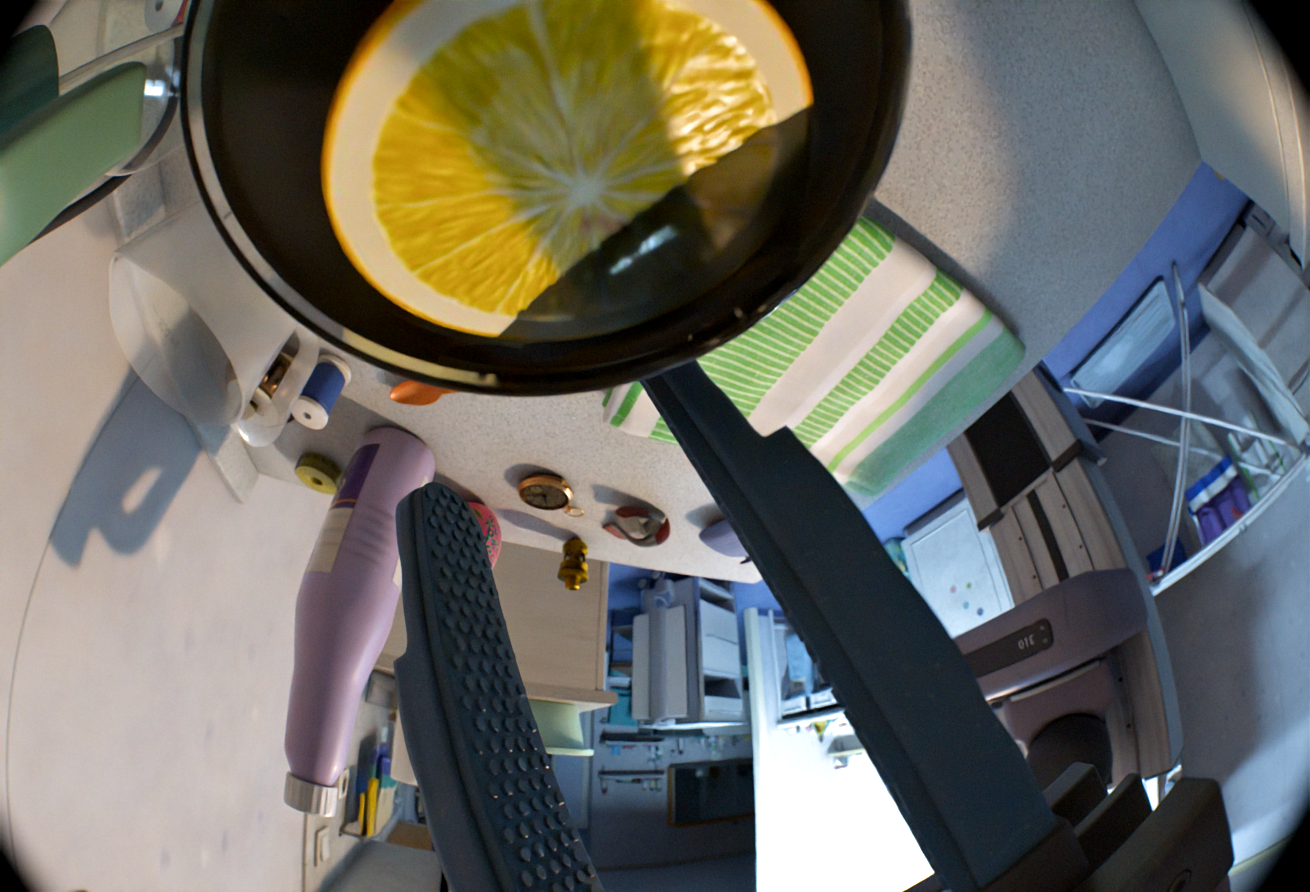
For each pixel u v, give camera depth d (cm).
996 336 20.6
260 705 37.0
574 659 86.6
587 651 88.8
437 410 28.3
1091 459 39.0
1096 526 34.0
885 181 15.8
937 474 173.8
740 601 295.1
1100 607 22.4
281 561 45.1
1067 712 24.9
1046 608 26.2
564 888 5.1
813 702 236.1
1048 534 41.3
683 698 187.5
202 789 19.7
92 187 6.5
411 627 7.6
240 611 34.1
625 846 354.2
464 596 8.8
